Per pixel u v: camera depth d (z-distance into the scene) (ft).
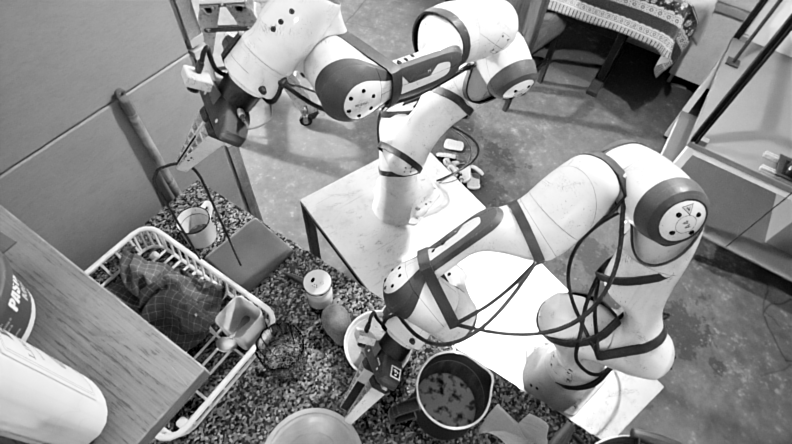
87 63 3.126
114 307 1.378
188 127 4.180
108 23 3.115
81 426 1.088
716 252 8.035
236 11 7.113
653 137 9.539
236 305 3.355
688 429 6.358
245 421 3.202
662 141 9.490
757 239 7.317
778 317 7.403
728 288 7.647
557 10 8.814
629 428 6.320
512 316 4.228
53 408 0.986
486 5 2.702
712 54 9.499
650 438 2.811
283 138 8.892
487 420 3.275
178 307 3.353
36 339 1.312
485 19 2.670
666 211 2.153
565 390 3.489
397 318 2.963
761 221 7.525
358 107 2.280
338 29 2.358
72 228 3.657
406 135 3.643
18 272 1.421
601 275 2.795
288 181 8.323
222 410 3.232
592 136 9.443
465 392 3.398
